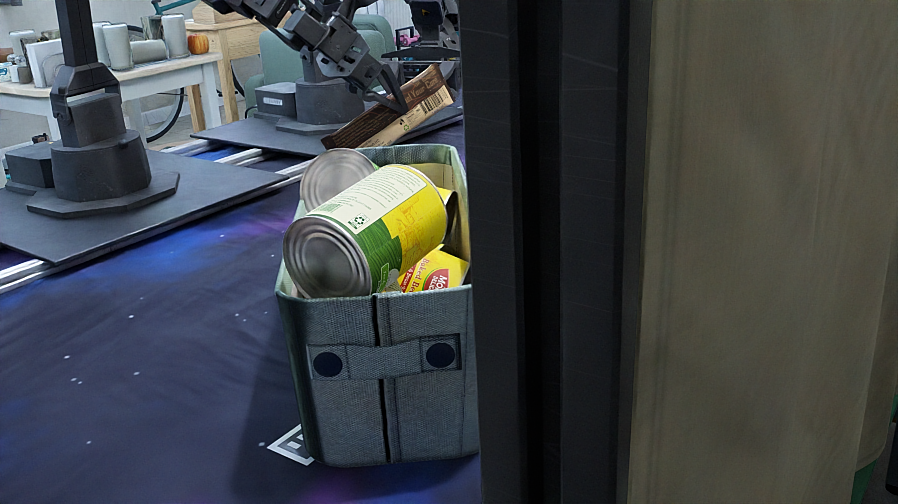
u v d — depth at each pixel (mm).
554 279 194
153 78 2730
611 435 189
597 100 162
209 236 1084
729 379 204
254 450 633
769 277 207
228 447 639
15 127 4598
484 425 212
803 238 223
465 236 779
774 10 174
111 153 1131
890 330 531
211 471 611
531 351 200
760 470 236
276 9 950
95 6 4863
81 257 1017
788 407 246
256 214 1157
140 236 1080
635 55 159
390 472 599
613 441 190
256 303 882
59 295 931
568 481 201
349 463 605
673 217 170
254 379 733
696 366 192
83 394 725
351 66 964
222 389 720
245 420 673
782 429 245
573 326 184
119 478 609
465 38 175
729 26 163
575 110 165
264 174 1248
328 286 570
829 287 343
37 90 2391
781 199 201
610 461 192
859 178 343
